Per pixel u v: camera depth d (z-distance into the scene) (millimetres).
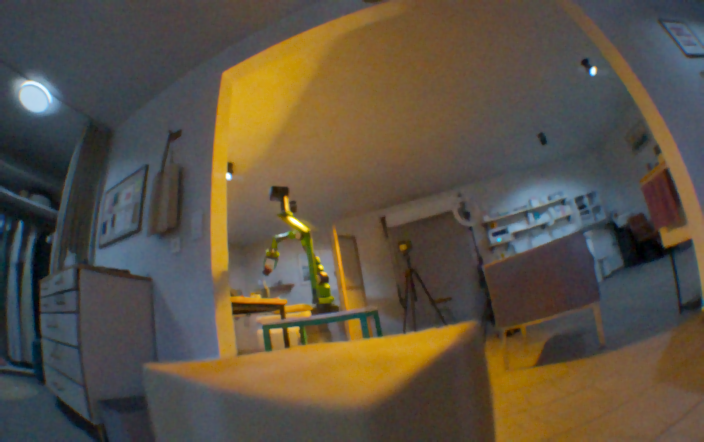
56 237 1503
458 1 1707
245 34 1775
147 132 1903
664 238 931
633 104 2956
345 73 2346
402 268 4995
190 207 1444
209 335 1175
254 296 1707
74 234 1670
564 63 2311
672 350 543
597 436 430
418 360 301
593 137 4008
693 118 632
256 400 228
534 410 812
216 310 1211
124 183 1803
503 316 1564
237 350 5264
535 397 926
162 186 1542
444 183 5015
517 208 4631
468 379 376
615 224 3882
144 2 1251
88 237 1809
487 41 2095
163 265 1405
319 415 187
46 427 561
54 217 2202
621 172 3866
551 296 1367
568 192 4515
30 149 1897
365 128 3166
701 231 563
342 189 4580
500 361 1715
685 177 647
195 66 1917
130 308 1197
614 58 930
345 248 3903
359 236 5709
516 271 1557
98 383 837
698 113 614
